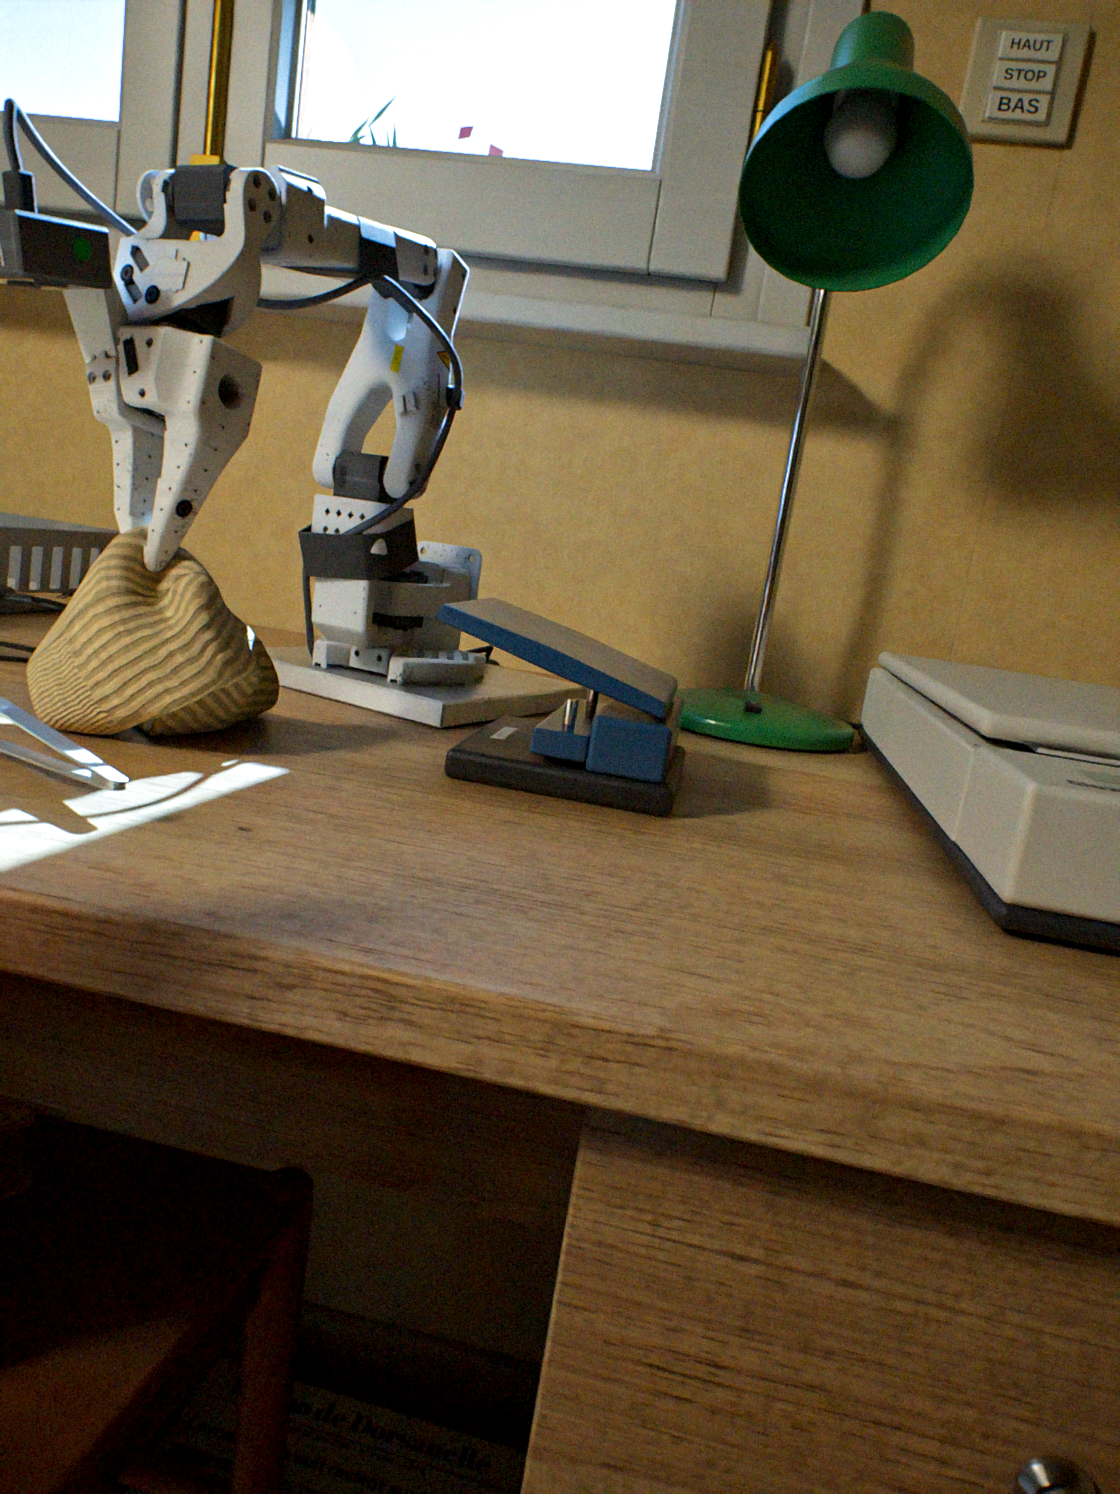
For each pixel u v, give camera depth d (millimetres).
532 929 300
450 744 534
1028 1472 269
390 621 619
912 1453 277
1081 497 792
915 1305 269
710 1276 278
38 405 931
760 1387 281
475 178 814
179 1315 518
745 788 533
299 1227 621
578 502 860
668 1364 285
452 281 577
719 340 744
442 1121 780
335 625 590
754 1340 279
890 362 800
